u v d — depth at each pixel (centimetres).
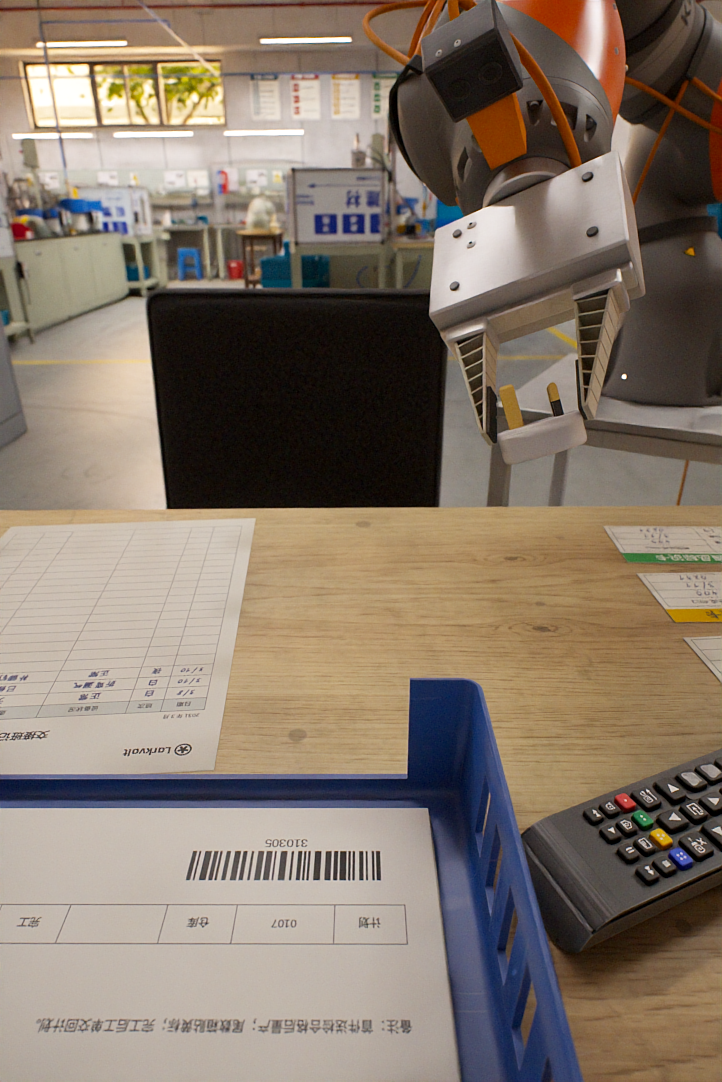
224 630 43.7
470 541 55.0
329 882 25.7
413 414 94.4
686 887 24.8
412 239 484.0
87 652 41.6
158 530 57.4
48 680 39.2
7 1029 21.2
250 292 92.9
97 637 43.1
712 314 99.7
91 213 741.3
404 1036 20.9
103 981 22.5
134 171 1049.8
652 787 28.6
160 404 100.6
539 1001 18.0
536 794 31.3
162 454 103.3
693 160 91.1
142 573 50.6
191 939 23.8
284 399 96.5
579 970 24.1
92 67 1005.0
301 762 33.2
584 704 36.9
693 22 79.4
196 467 102.2
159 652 41.6
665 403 102.8
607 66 43.7
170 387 98.4
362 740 34.6
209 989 22.3
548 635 42.8
